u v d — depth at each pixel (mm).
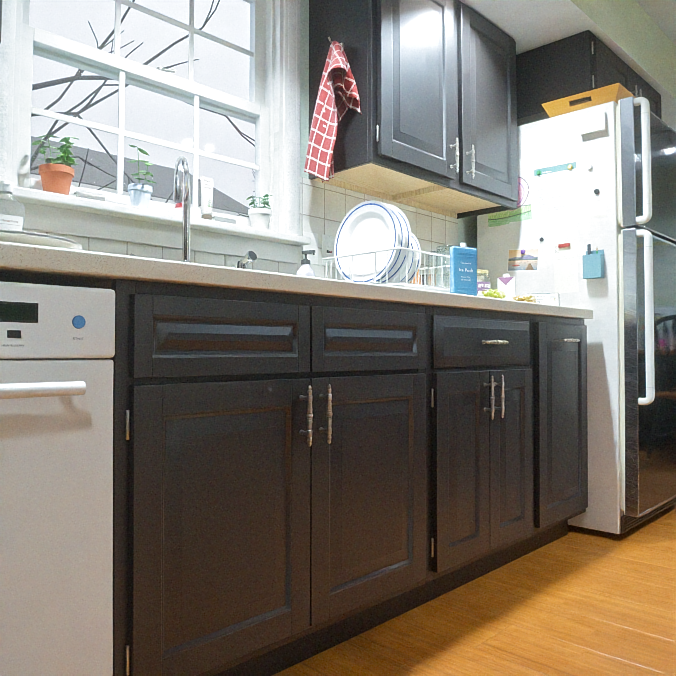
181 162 1613
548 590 1944
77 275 1058
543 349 2208
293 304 1401
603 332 2506
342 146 2143
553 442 2256
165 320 1158
